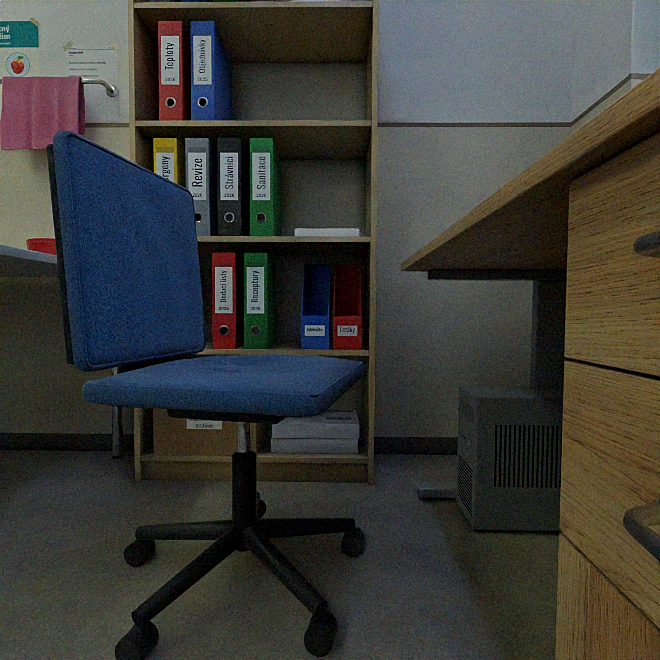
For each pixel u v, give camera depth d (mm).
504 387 1261
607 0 1470
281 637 772
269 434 1719
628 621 321
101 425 1784
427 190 1720
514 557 1028
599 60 1513
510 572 969
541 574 962
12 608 843
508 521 1131
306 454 1482
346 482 1471
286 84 1702
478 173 1714
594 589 364
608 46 1463
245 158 1502
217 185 1539
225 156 1420
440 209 1722
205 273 1741
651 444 299
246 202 1526
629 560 320
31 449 1786
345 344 1464
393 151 1715
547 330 1310
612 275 342
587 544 374
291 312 1743
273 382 727
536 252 925
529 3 1681
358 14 1417
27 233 1753
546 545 1082
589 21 1576
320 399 665
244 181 1484
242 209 1449
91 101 1723
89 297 778
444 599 877
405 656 731
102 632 782
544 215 570
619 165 335
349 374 887
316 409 660
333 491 1397
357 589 907
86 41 1715
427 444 1759
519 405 1116
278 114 1708
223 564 993
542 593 897
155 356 959
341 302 1705
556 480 1123
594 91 1542
